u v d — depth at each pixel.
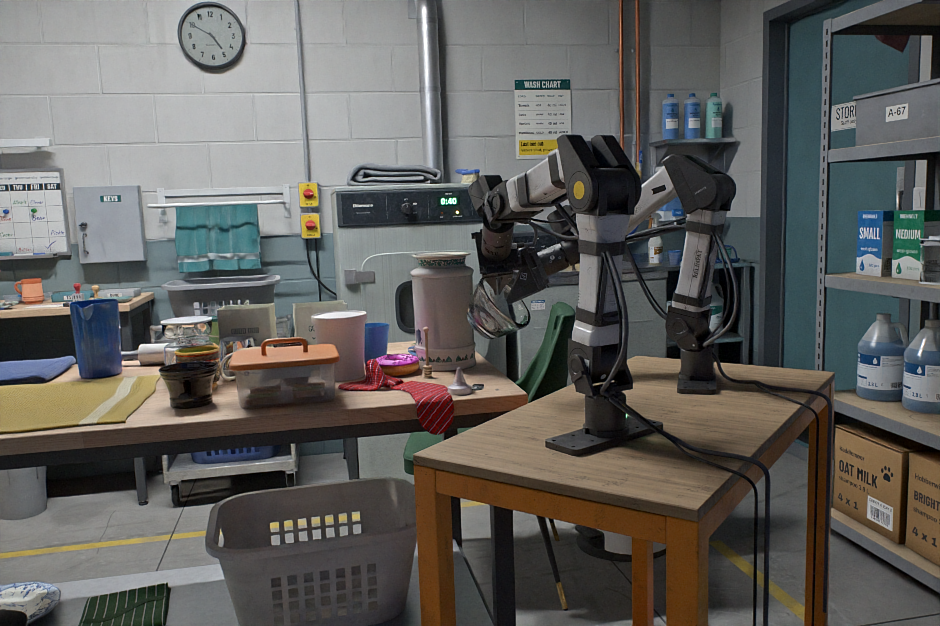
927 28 2.676
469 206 3.204
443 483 1.123
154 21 3.570
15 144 3.418
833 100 3.420
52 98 3.528
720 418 1.274
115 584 1.986
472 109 3.905
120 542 2.976
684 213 4.185
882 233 2.532
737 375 1.579
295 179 3.780
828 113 2.608
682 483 0.987
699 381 1.496
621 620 2.288
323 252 3.851
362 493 1.999
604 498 0.971
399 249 3.177
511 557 1.574
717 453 1.082
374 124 3.821
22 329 3.626
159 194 3.664
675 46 4.073
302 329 1.790
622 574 2.570
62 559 2.845
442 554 1.155
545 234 3.911
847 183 3.365
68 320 3.660
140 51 3.575
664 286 3.426
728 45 4.045
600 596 2.432
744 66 3.910
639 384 1.532
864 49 3.213
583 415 1.322
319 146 3.783
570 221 1.315
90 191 3.536
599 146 1.169
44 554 2.894
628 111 4.065
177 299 3.271
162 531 3.067
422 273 1.723
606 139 1.162
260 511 1.938
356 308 3.173
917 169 2.844
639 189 1.130
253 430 1.411
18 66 3.485
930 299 2.228
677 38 4.068
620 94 4.003
